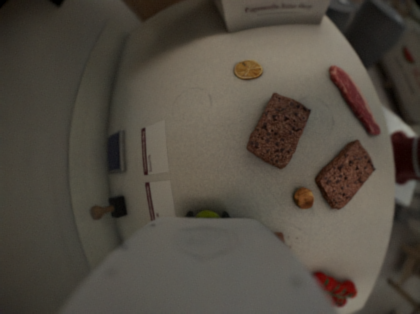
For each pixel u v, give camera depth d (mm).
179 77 206
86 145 211
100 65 227
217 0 138
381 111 96
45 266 78
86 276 145
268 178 160
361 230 108
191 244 56
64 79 151
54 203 137
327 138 135
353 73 111
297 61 144
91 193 211
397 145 157
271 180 159
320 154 138
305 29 133
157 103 219
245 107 171
